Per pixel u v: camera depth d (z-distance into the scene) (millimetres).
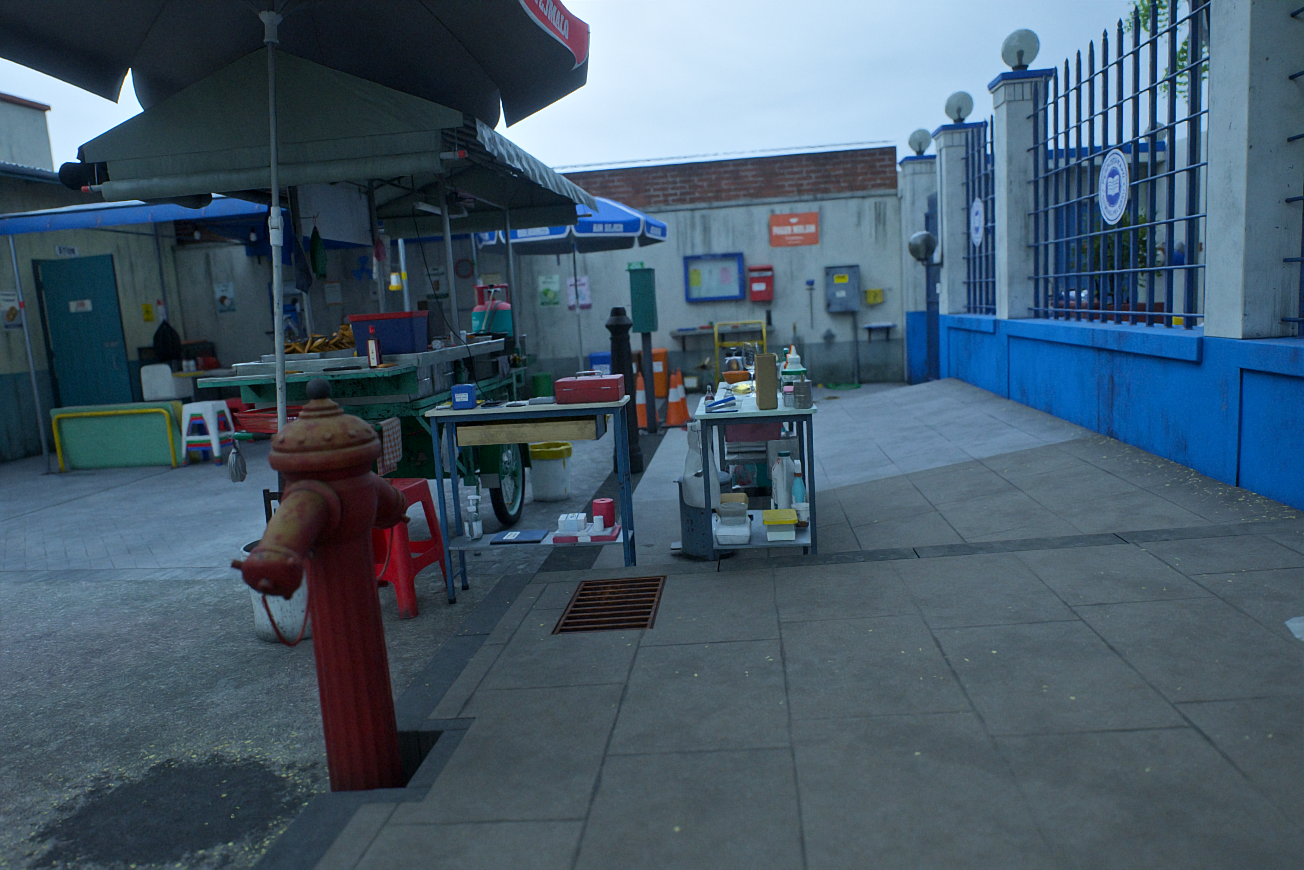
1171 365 4115
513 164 3825
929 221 10034
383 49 4001
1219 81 3552
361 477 1902
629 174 11222
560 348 11513
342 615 1909
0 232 7657
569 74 3582
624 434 3638
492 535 3760
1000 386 6897
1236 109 3442
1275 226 3421
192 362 9709
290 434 1837
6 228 7648
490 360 4728
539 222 6096
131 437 7975
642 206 11268
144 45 3814
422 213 6181
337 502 1833
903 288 10906
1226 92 3506
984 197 7675
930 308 10184
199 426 8072
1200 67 5770
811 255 11006
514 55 3801
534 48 3680
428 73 4089
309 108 3364
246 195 4685
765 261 11074
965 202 8403
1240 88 3405
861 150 10891
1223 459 3673
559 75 3652
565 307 11422
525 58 3777
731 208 11015
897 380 11138
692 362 11366
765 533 3511
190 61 3944
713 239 11097
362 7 3814
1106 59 5053
